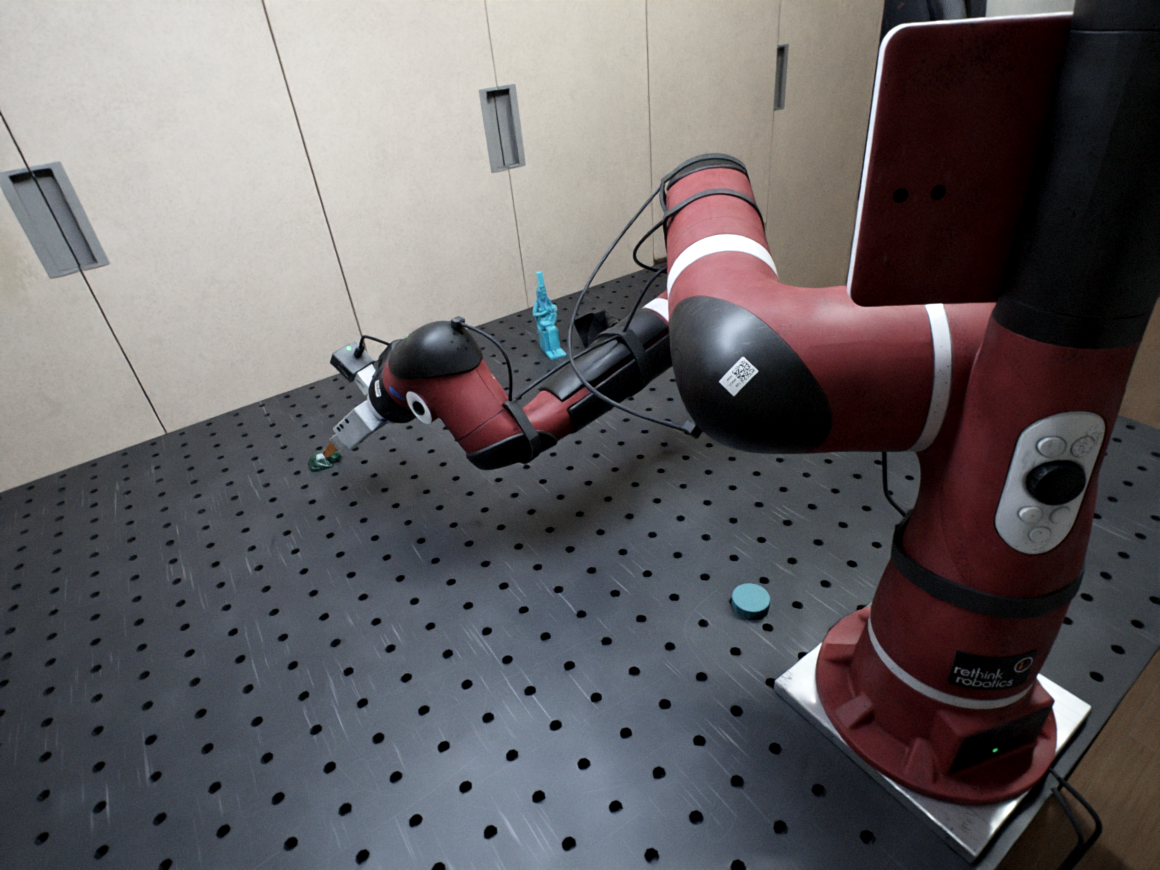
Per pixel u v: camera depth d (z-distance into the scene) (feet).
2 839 1.877
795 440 1.542
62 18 3.125
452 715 2.120
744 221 1.999
